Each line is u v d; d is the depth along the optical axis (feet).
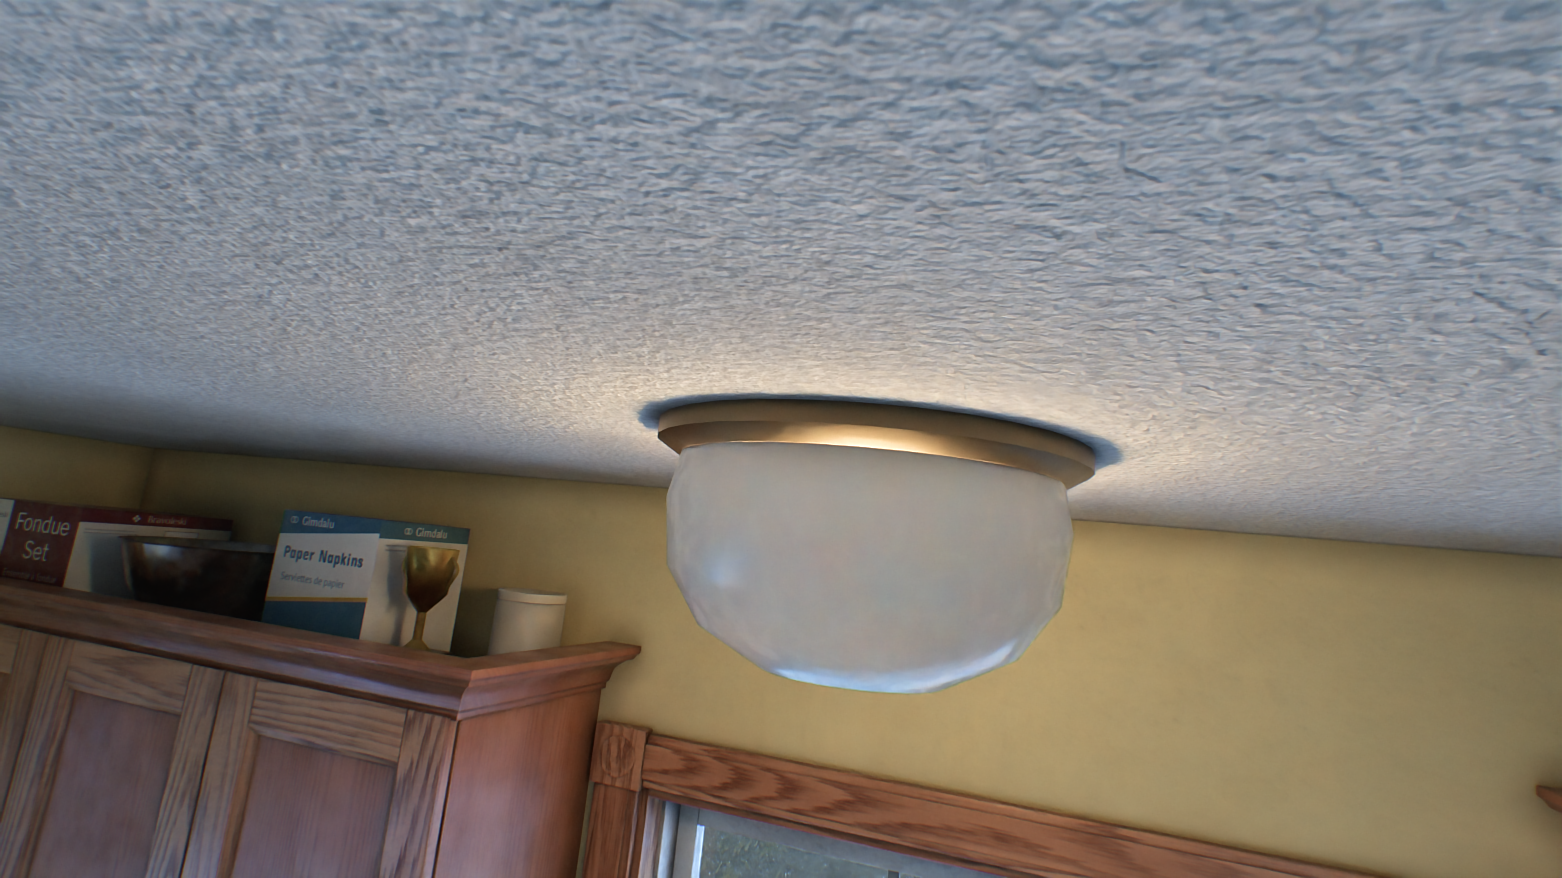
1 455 4.522
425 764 2.902
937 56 0.429
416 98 0.527
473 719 3.034
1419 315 0.720
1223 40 0.394
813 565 1.380
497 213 0.707
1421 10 0.361
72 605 3.479
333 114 0.560
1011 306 0.809
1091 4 0.379
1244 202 0.551
